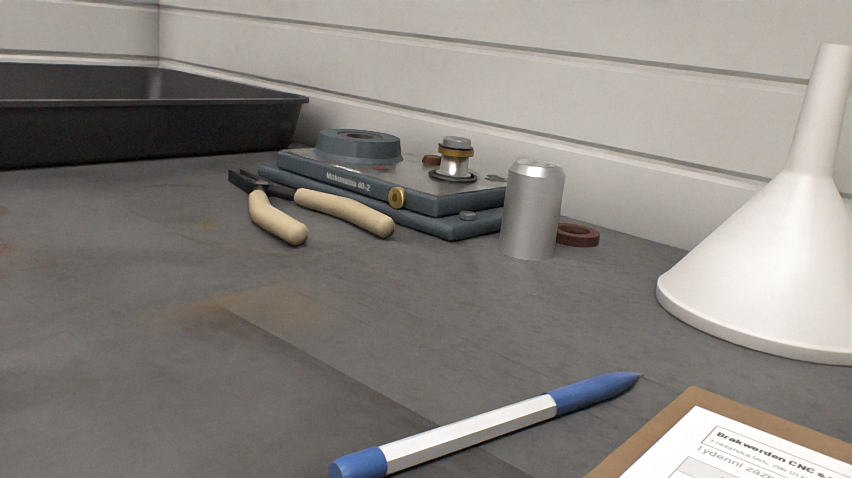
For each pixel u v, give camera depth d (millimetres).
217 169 594
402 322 328
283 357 282
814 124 355
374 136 584
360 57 697
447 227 458
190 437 223
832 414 284
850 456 248
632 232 537
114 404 237
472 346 310
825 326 334
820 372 323
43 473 199
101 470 203
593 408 268
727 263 362
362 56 695
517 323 341
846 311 337
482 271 410
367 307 340
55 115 527
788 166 367
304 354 286
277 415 241
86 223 419
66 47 848
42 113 520
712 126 489
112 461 208
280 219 420
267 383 261
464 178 520
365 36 691
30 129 517
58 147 537
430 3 632
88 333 284
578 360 308
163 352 275
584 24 540
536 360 304
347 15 701
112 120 562
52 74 766
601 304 378
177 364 267
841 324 335
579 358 310
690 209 506
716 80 485
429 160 572
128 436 220
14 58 810
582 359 309
